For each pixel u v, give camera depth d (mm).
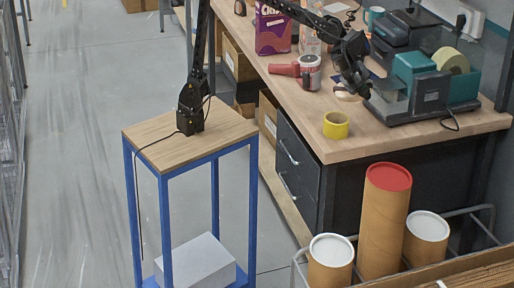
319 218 2025
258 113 3651
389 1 2841
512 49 1983
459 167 2179
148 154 2037
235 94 4010
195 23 4761
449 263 1460
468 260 1481
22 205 3181
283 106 2176
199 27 2016
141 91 4367
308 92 2199
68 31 5375
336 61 1837
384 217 1747
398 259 1838
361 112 2073
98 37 5262
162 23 5357
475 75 2045
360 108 2098
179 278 2353
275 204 3226
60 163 3533
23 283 2691
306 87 2194
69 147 3688
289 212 2816
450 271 1474
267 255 2878
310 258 1806
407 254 1931
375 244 1797
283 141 2218
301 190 2148
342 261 1784
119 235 2985
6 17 3543
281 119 2279
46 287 2673
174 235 2993
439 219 1956
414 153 2072
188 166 2029
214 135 2154
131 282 2708
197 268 2403
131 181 2259
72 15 5738
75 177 3412
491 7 2150
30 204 3190
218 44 4346
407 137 1935
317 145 1893
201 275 2369
